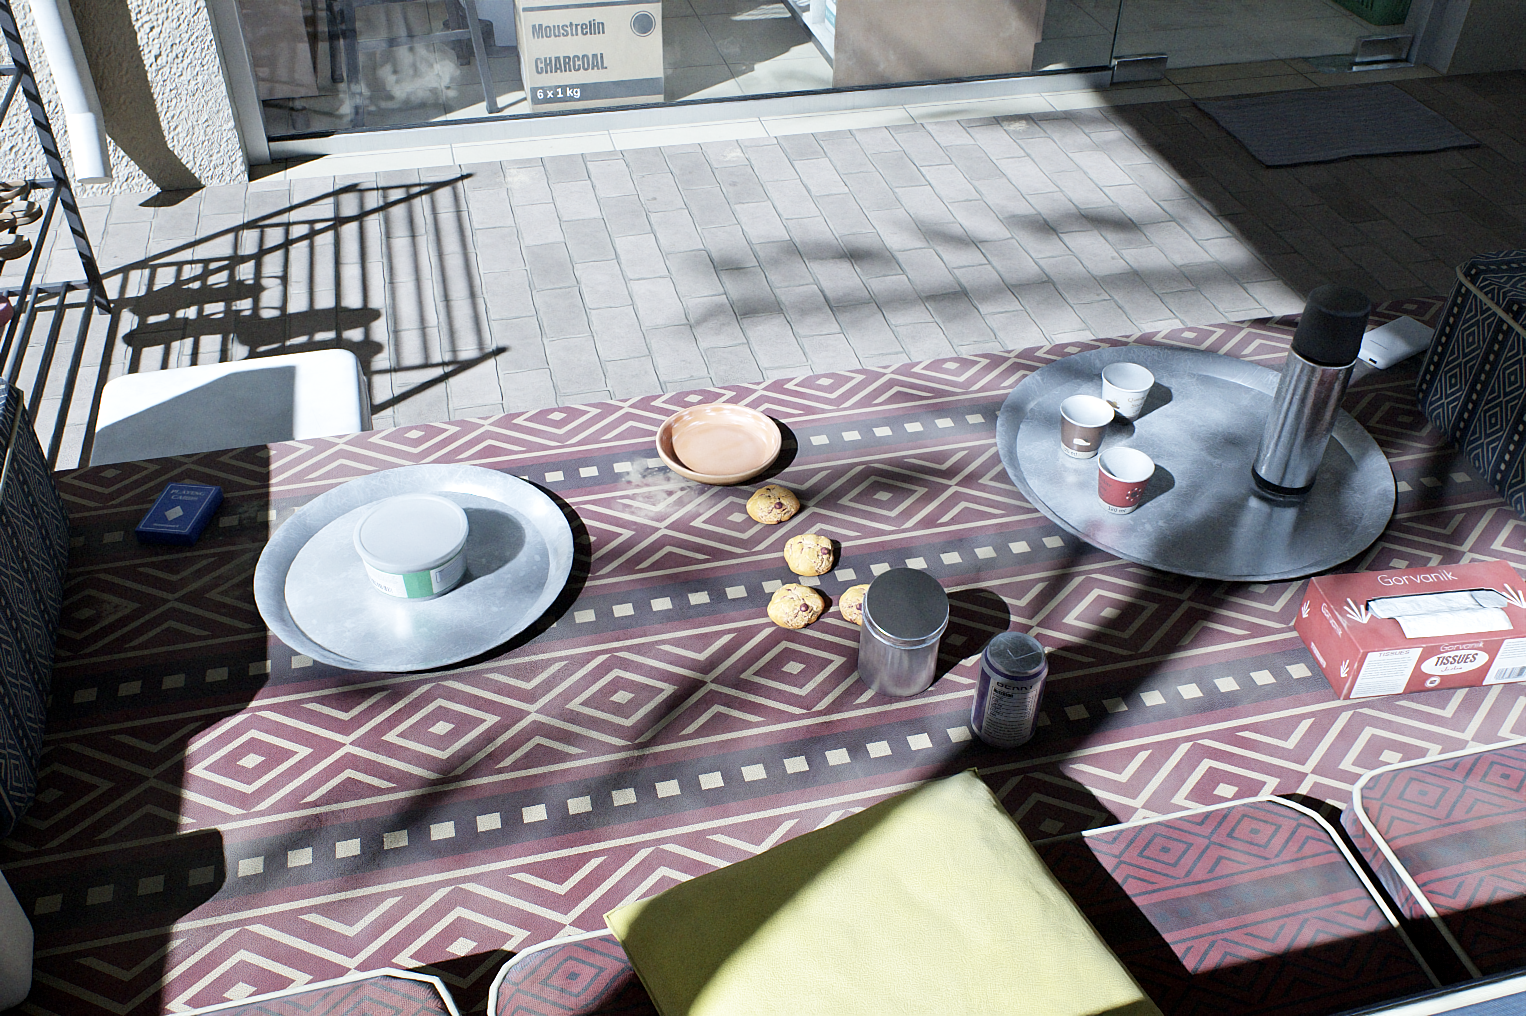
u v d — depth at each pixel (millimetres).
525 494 1649
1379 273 3002
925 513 1662
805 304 2854
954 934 968
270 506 1649
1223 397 1865
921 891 998
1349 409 1852
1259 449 1700
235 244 3007
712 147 3440
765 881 1021
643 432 1781
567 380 2618
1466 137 3548
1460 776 1242
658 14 3482
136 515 1631
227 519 1629
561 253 3003
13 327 2174
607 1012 1047
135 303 2807
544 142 3444
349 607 1512
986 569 1584
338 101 3618
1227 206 3239
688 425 1774
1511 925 1122
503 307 2822
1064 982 951
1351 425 1789
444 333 2740
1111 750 1375
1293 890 1144
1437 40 3924
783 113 3598
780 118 3586
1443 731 1403
